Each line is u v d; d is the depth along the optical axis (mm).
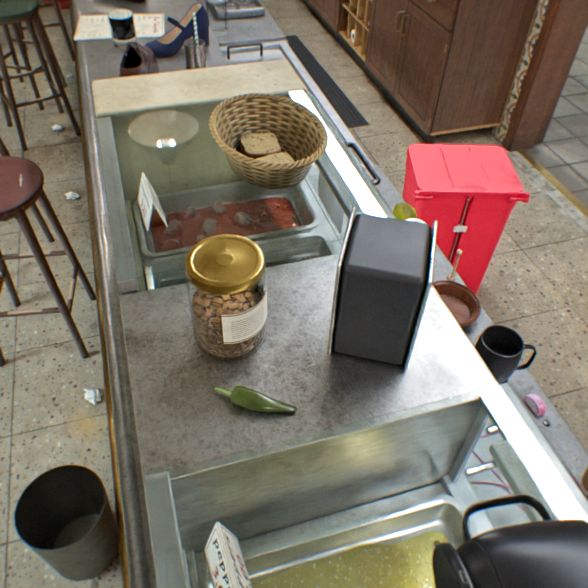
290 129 915
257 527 694
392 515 689
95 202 1288
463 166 2199
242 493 618
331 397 618
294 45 4510
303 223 1098
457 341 676
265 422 594
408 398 619
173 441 577
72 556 1570
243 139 903
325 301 717
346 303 593
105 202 1288
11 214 1832
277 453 574
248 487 612
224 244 606
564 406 2212
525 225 2988
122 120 1004
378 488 719
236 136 918
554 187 3233
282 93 1059
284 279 743
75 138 3493
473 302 1306
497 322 2509
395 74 3649
